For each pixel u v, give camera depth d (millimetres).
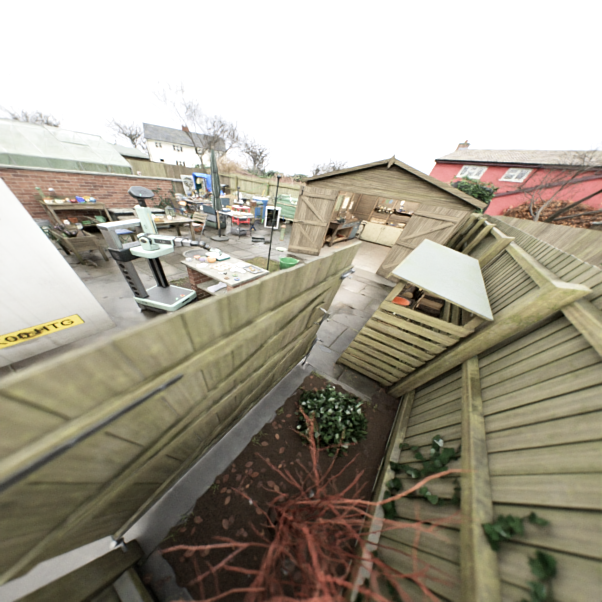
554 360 848
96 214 4895
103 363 341
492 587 538
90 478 513
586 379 696
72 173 4229
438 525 802
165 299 2496
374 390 2001
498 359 1154
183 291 2699
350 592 880
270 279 603
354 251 1142
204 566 1001
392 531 972
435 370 1515
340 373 2129
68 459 414
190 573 979
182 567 990
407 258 1593
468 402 1049
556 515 541
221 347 581
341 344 2517
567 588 449
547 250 1495
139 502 913
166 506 1159
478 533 628
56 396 313
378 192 3810
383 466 1332
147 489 890
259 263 4434
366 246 6877
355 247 1108
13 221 954
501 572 556
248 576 991
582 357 759
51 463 358
